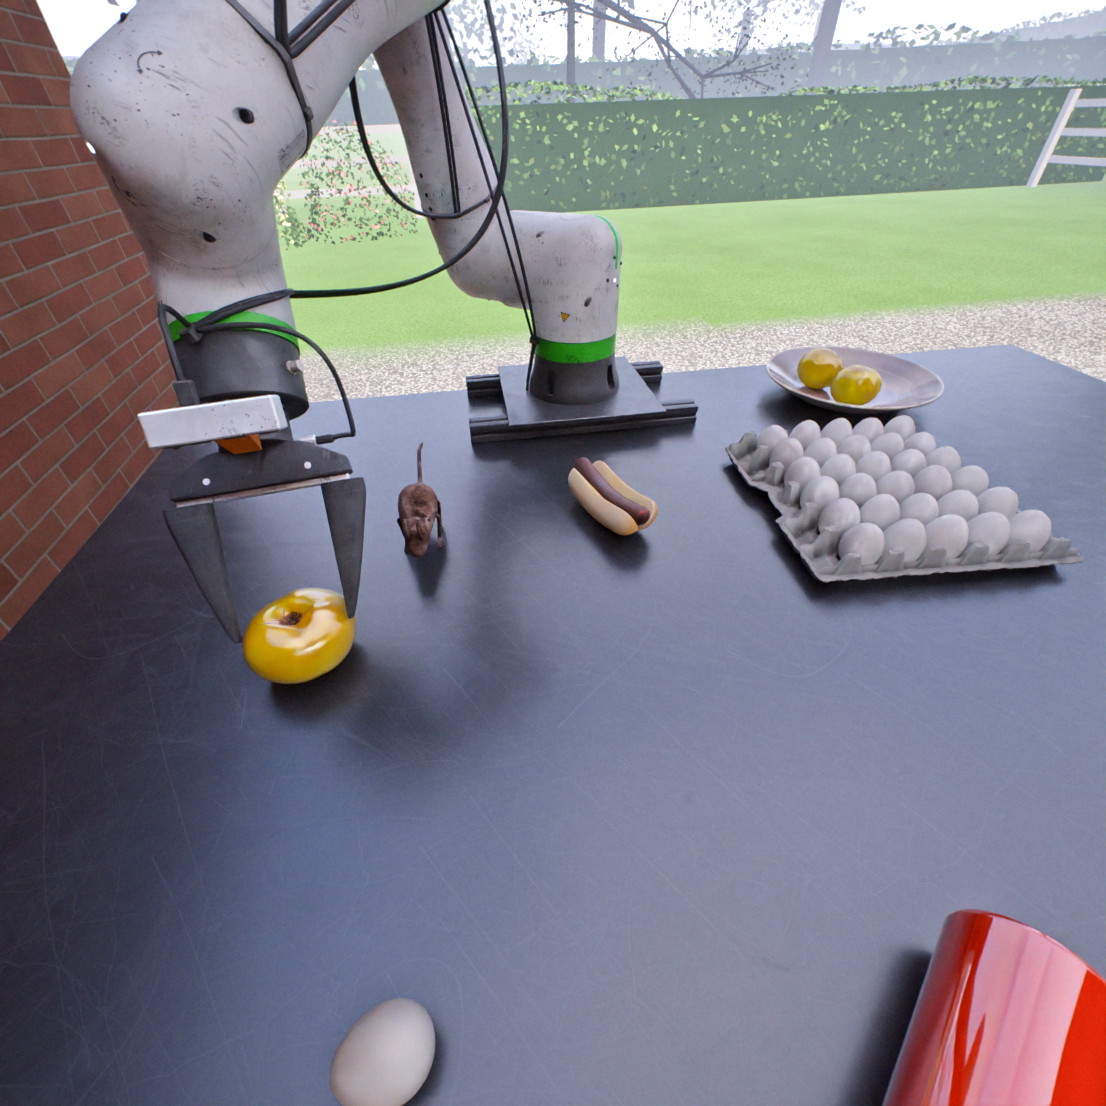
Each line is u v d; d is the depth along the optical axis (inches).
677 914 13.29
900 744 16.65
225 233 14.46
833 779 15.85
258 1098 10.98
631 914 13.32
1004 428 32.46
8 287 57.68
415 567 23.91
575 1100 10.83
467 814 15.35
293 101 13.70
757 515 26.24
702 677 18.83
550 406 33.40
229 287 16.52
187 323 15.90
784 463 27.06
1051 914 13.07
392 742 17.20
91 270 71.65
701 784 15.84
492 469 30.39
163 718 18.14
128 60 11.49
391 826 15.15
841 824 14.85
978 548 21.44
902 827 14.74
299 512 27.57
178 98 11.85
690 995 12.07
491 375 38.33
